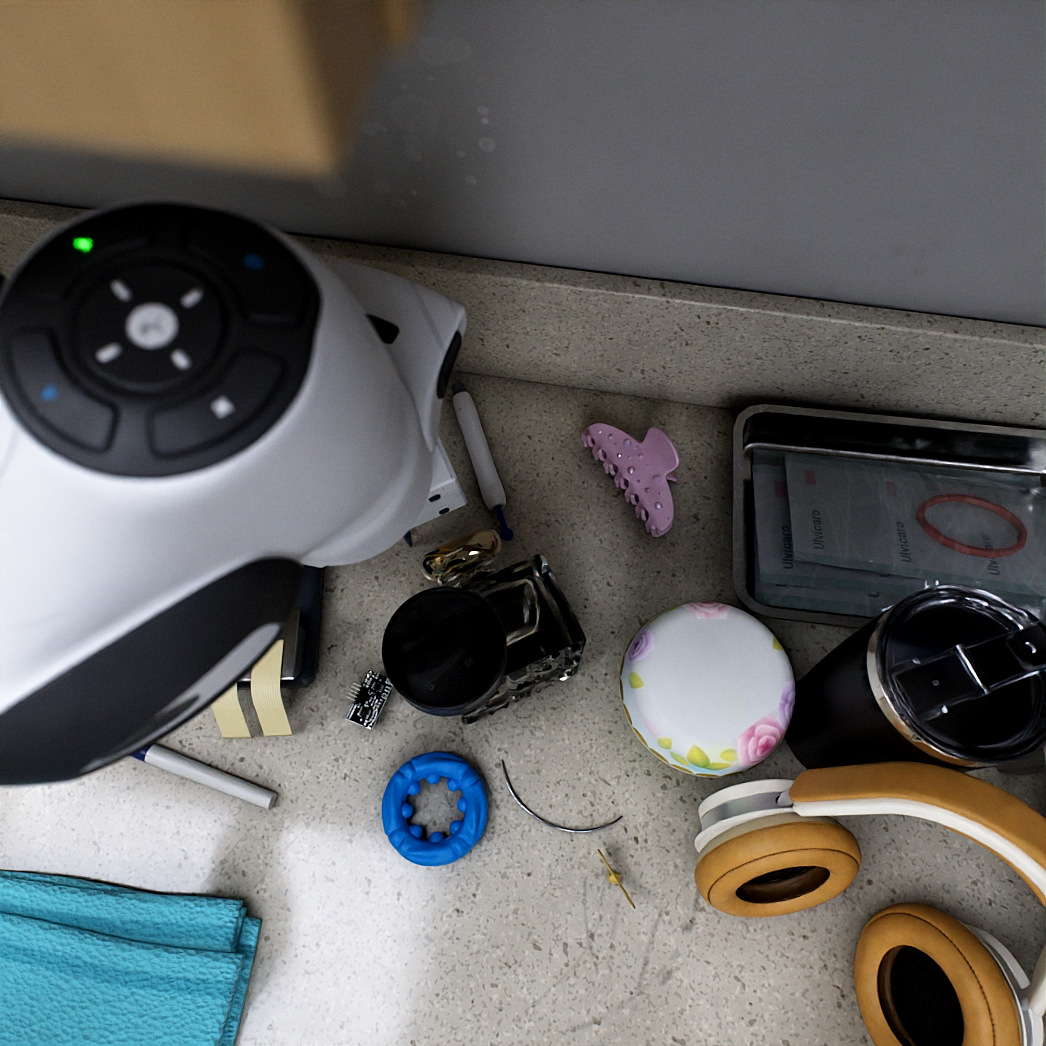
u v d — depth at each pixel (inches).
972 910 18.63
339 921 18.86
